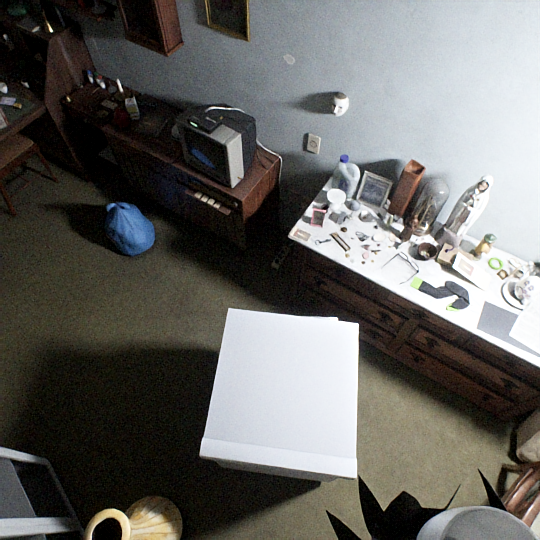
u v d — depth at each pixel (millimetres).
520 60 1511
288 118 2355
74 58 2854
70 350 2742
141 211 3333
